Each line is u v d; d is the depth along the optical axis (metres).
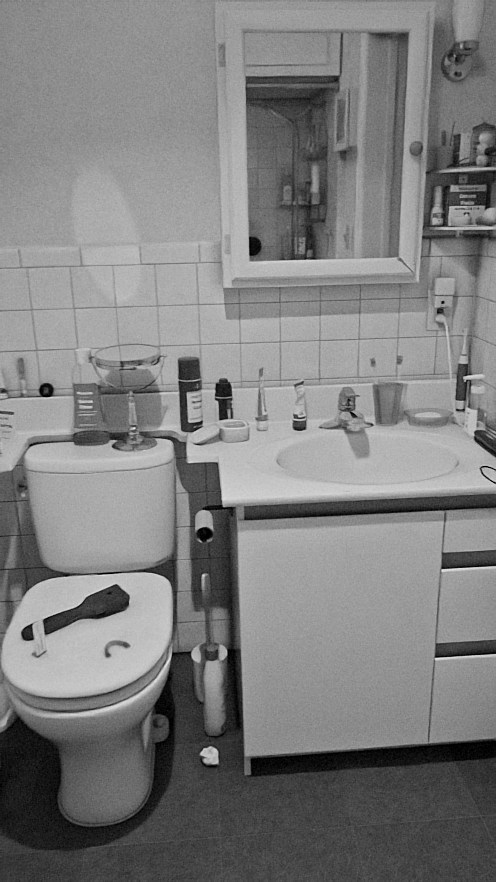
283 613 1.607
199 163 1.815
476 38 1.698
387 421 2.004
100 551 1.871
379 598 1.613
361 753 1.833
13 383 1.950
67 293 1.885
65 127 1.765
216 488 2.094
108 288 1.889
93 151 1.787
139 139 1.786
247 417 2.010
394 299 1.956
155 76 1.744
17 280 1.865
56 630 1.583
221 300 1.921
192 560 2.163
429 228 1.867
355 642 1.646
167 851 1.564
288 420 2.020
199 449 1.803
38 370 1.944
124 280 1.885
